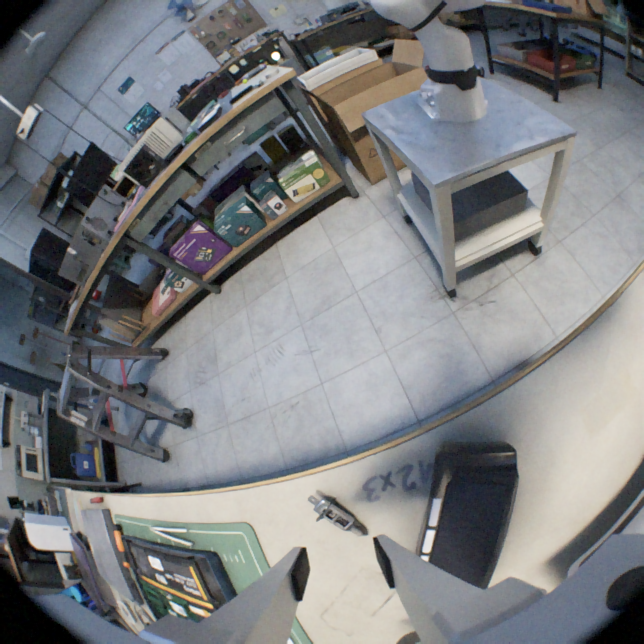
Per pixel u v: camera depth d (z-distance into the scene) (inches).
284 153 60.41
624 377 3.58
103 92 57.09
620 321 4.08
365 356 38.70
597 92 29.24
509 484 3.35
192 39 59.35
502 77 48.08
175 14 40.66
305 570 2.42
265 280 54.92
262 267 57.05
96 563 8.94
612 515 2.13
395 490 5.59
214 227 47.91
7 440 26.59
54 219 80.43
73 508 17.50
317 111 49.94
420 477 5.47
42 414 41.57
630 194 22.81
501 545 2.77
